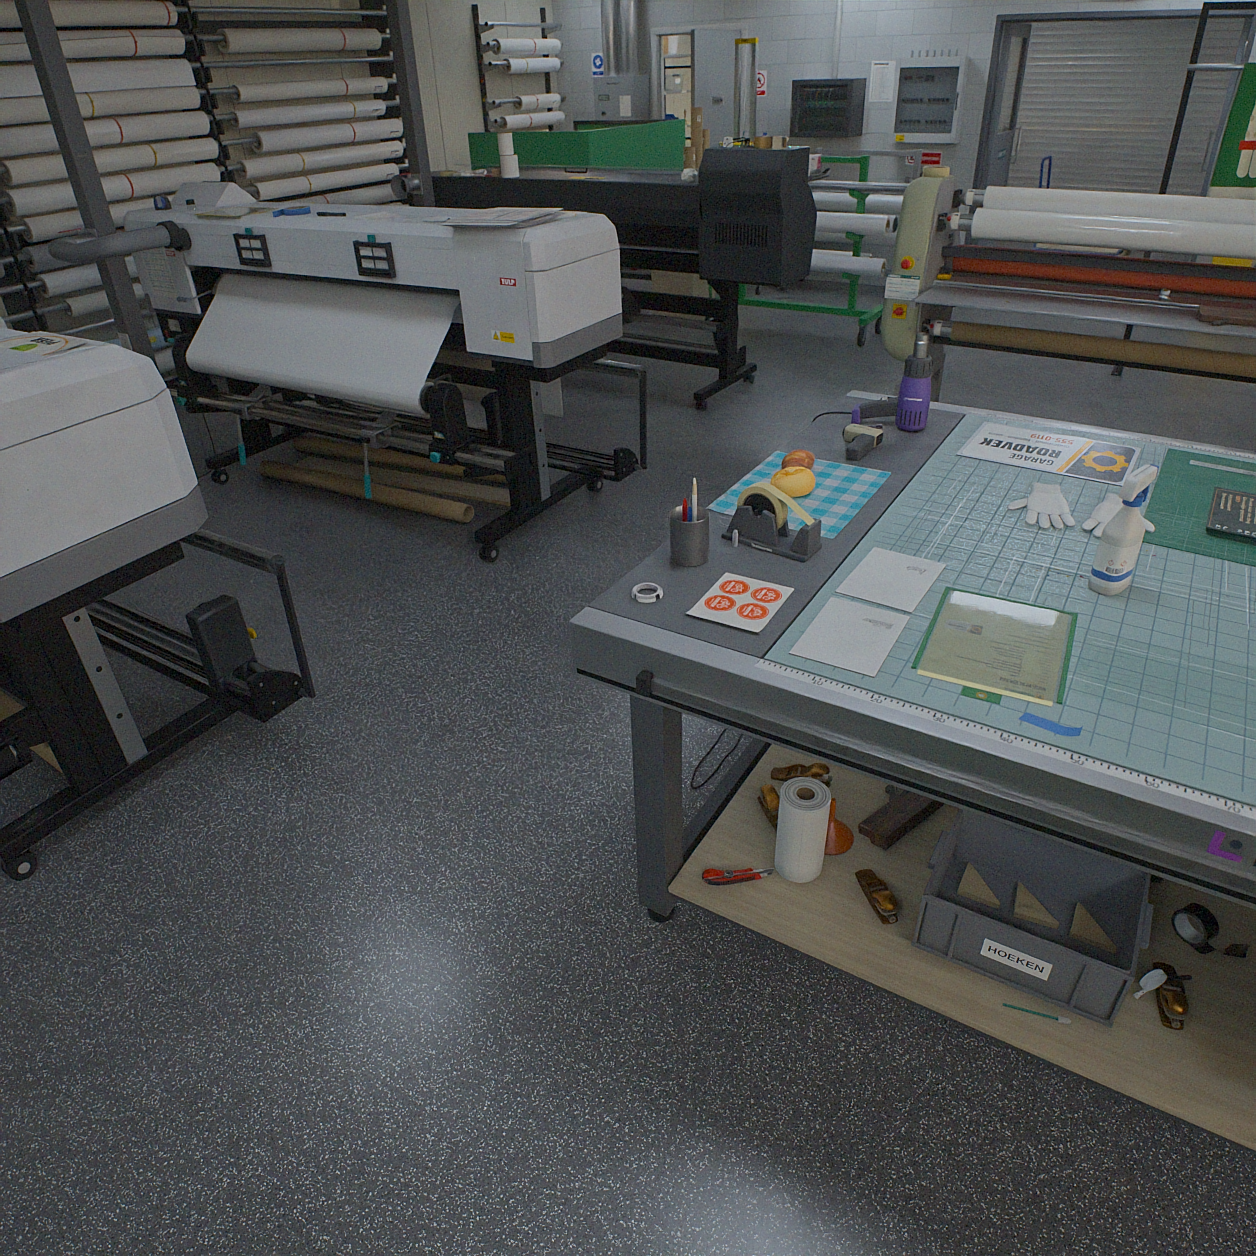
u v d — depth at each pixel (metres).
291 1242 1.552
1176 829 1.172
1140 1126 1.668
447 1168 1.658
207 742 2.773
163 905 2.220
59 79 3.681
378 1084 1.805
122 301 4.179
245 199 4.213
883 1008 1.913
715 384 5.298
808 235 4.841
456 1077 1.813
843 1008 1.917
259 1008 1.963
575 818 2.439
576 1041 1.875
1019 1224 1.535
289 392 5.057
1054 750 1.270
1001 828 1.936
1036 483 2.022
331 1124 1.735
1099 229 3.451
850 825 2.166
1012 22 6.580
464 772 2.615
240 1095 1.790
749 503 1.834
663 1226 1.560
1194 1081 1.581
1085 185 9.535
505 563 3.714
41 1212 1.597
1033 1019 1.705
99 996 1.996
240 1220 1.584
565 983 1.997
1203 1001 1.717
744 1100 1.752
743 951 2.053
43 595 1.877
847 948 1.864
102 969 2.059
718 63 7.411
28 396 1.749
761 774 2.333
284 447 4.995
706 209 4.750
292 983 2.017
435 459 3.459
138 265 4.237
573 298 3.233
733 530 1.859
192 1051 1.876
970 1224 1.539
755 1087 1.774
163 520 2.074
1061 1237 1.513
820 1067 1.804
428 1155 1.679
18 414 1.740
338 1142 1.704
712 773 2.566
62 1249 1.543
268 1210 1.599
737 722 1.514
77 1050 1.881
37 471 1.800
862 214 6.002
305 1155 1.684
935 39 6.860
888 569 1.731
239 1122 1.742
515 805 2.491
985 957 1.764
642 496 4.239
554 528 3.979
